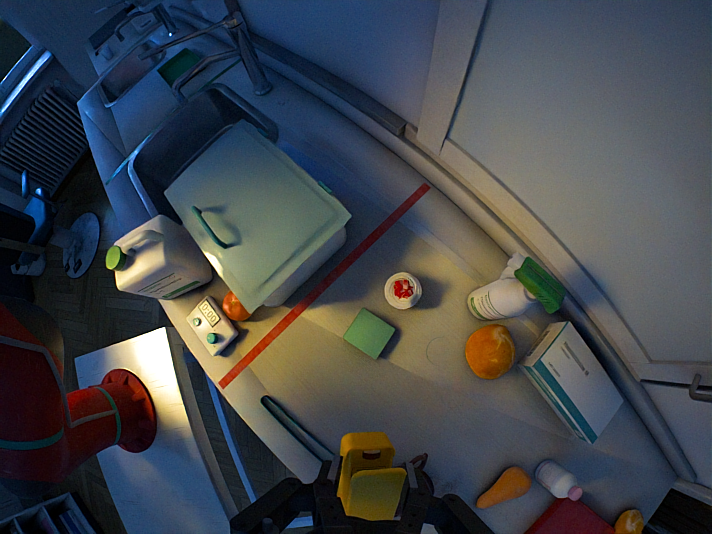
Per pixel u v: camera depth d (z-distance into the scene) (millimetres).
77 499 1202
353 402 506
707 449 255
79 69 1208
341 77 546
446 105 366
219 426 1349
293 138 636
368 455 183
